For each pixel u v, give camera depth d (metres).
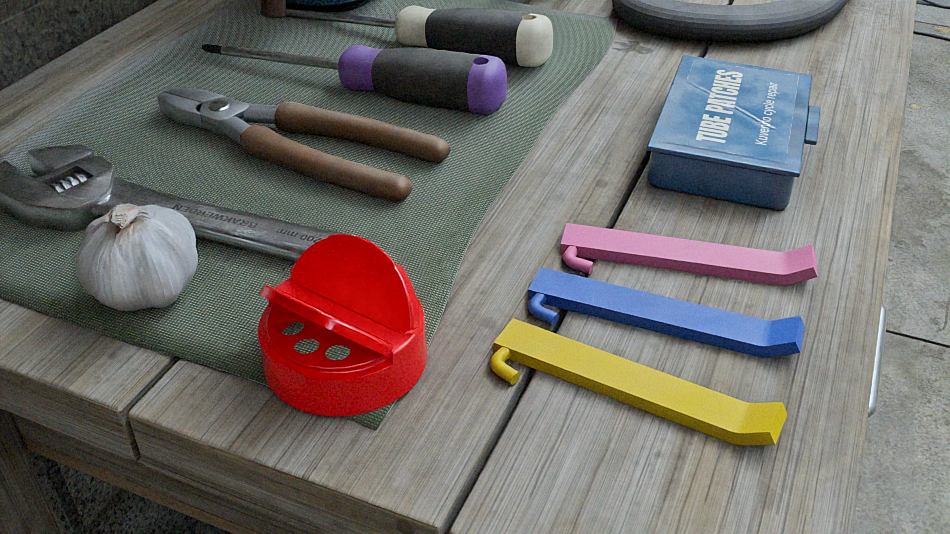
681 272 0.428
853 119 0.543
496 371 0.371
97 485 0.762
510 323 0.390
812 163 0.504
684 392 0.359
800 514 0.321
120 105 0.548
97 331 0.392
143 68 0.586
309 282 0.376
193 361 0.379
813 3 0.629
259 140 0.489
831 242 0.447
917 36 2.574
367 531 0.335
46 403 0.378
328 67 0.565
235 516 0.515
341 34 0.628
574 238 0.438
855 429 0.352
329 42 0.617
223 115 0.512
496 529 0.316
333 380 0.343
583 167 0.498
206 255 0.433
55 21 0.603
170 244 0.383
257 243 0.427
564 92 0.562
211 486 0.362
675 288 0.418
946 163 2.037
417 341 0.359
